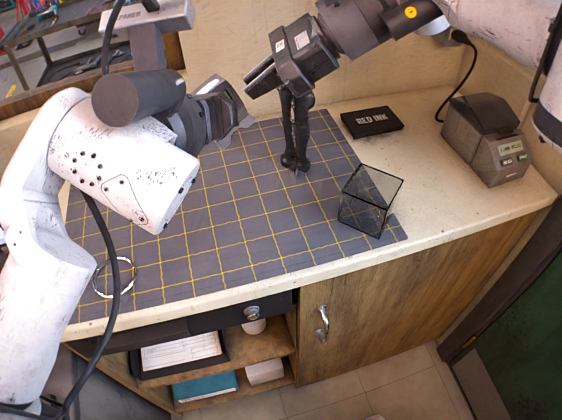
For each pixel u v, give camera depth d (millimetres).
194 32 651
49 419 224
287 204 653
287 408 1229
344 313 767
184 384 1149
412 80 881
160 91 243
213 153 753
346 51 412
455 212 626
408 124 798
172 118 296
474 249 732
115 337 555
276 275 559
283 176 699
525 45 260
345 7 382
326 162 721
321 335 788
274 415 1213
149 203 234
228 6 631
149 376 884
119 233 623
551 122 231
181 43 660
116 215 652
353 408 1216
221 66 721
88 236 620
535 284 781
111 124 217
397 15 360
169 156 243
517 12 255
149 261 582
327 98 856
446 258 716
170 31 314
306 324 752
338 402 1234
